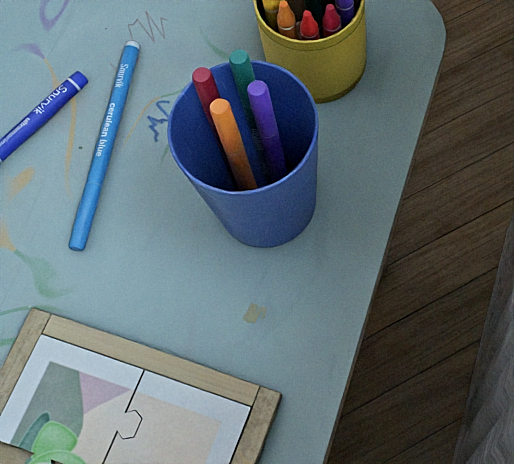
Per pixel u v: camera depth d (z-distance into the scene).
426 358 0.956
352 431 0.929
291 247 0.520
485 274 0.990
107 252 0.521
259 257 0.518
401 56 0.567
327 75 0.524
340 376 0.490
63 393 0.480
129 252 0.521
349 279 0.511
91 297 0.511
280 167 0.466
